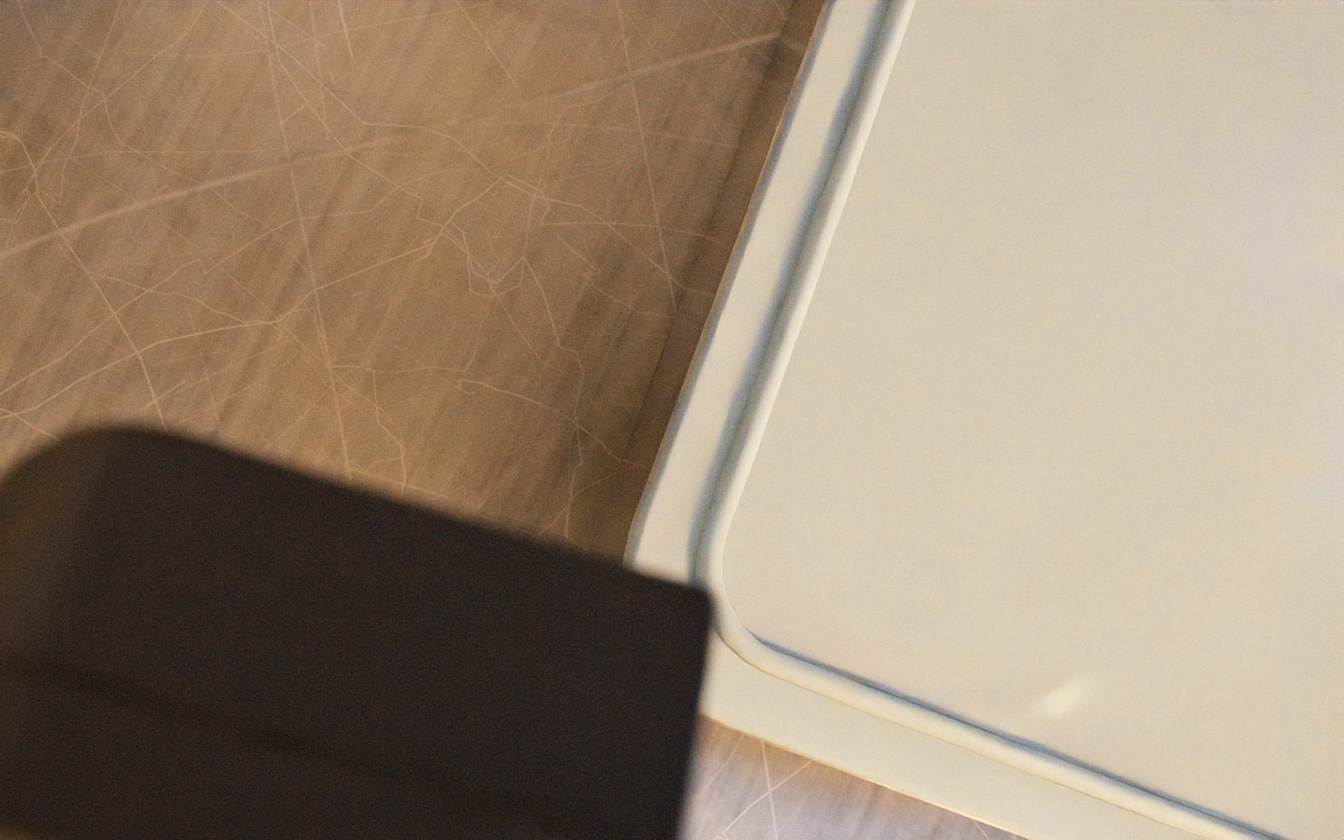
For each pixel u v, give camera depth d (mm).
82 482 50
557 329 310
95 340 290
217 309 296
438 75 310
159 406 292
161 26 299
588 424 309
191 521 50
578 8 318
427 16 311
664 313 314
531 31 315
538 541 54
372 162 305
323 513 52
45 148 292
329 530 52
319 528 52
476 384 305
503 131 311
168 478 51
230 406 294
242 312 297
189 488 51
